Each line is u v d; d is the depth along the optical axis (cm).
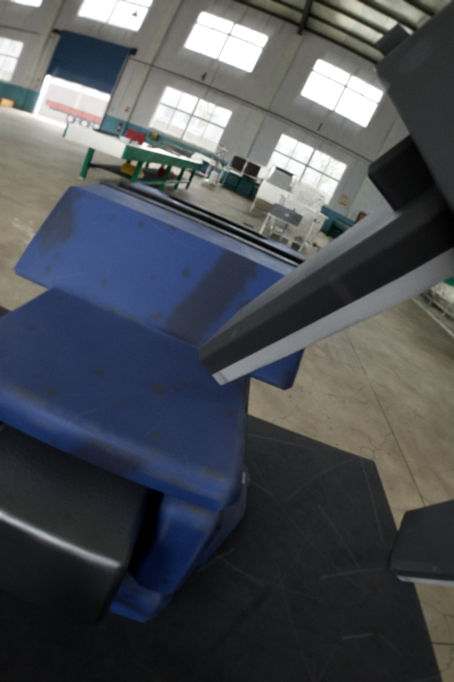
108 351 12.0
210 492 9.3
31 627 12.0
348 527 25.8
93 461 8.9
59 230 14.9
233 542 20.9
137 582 11.0
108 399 10.0
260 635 16.1
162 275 15.5
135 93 1609.3
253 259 17.0
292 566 20.9
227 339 7.4
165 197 22.2
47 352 10.5
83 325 12.6
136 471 9.0
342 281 5.1
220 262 16.3
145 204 18.2
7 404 8.6
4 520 7.4
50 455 9.5
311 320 5.8
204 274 16.0
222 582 18.2
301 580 20.2
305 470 29.9
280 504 25.3
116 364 11.6
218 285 16.0
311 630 17.3
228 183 1772.8
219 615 16.4
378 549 24.8
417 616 20.3
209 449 10.1
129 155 474.5
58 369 10.1
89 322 13.0
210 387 12.9
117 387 10.6
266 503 24.9
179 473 9.2
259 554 20.8
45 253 14.4
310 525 24.6
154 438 9.5
